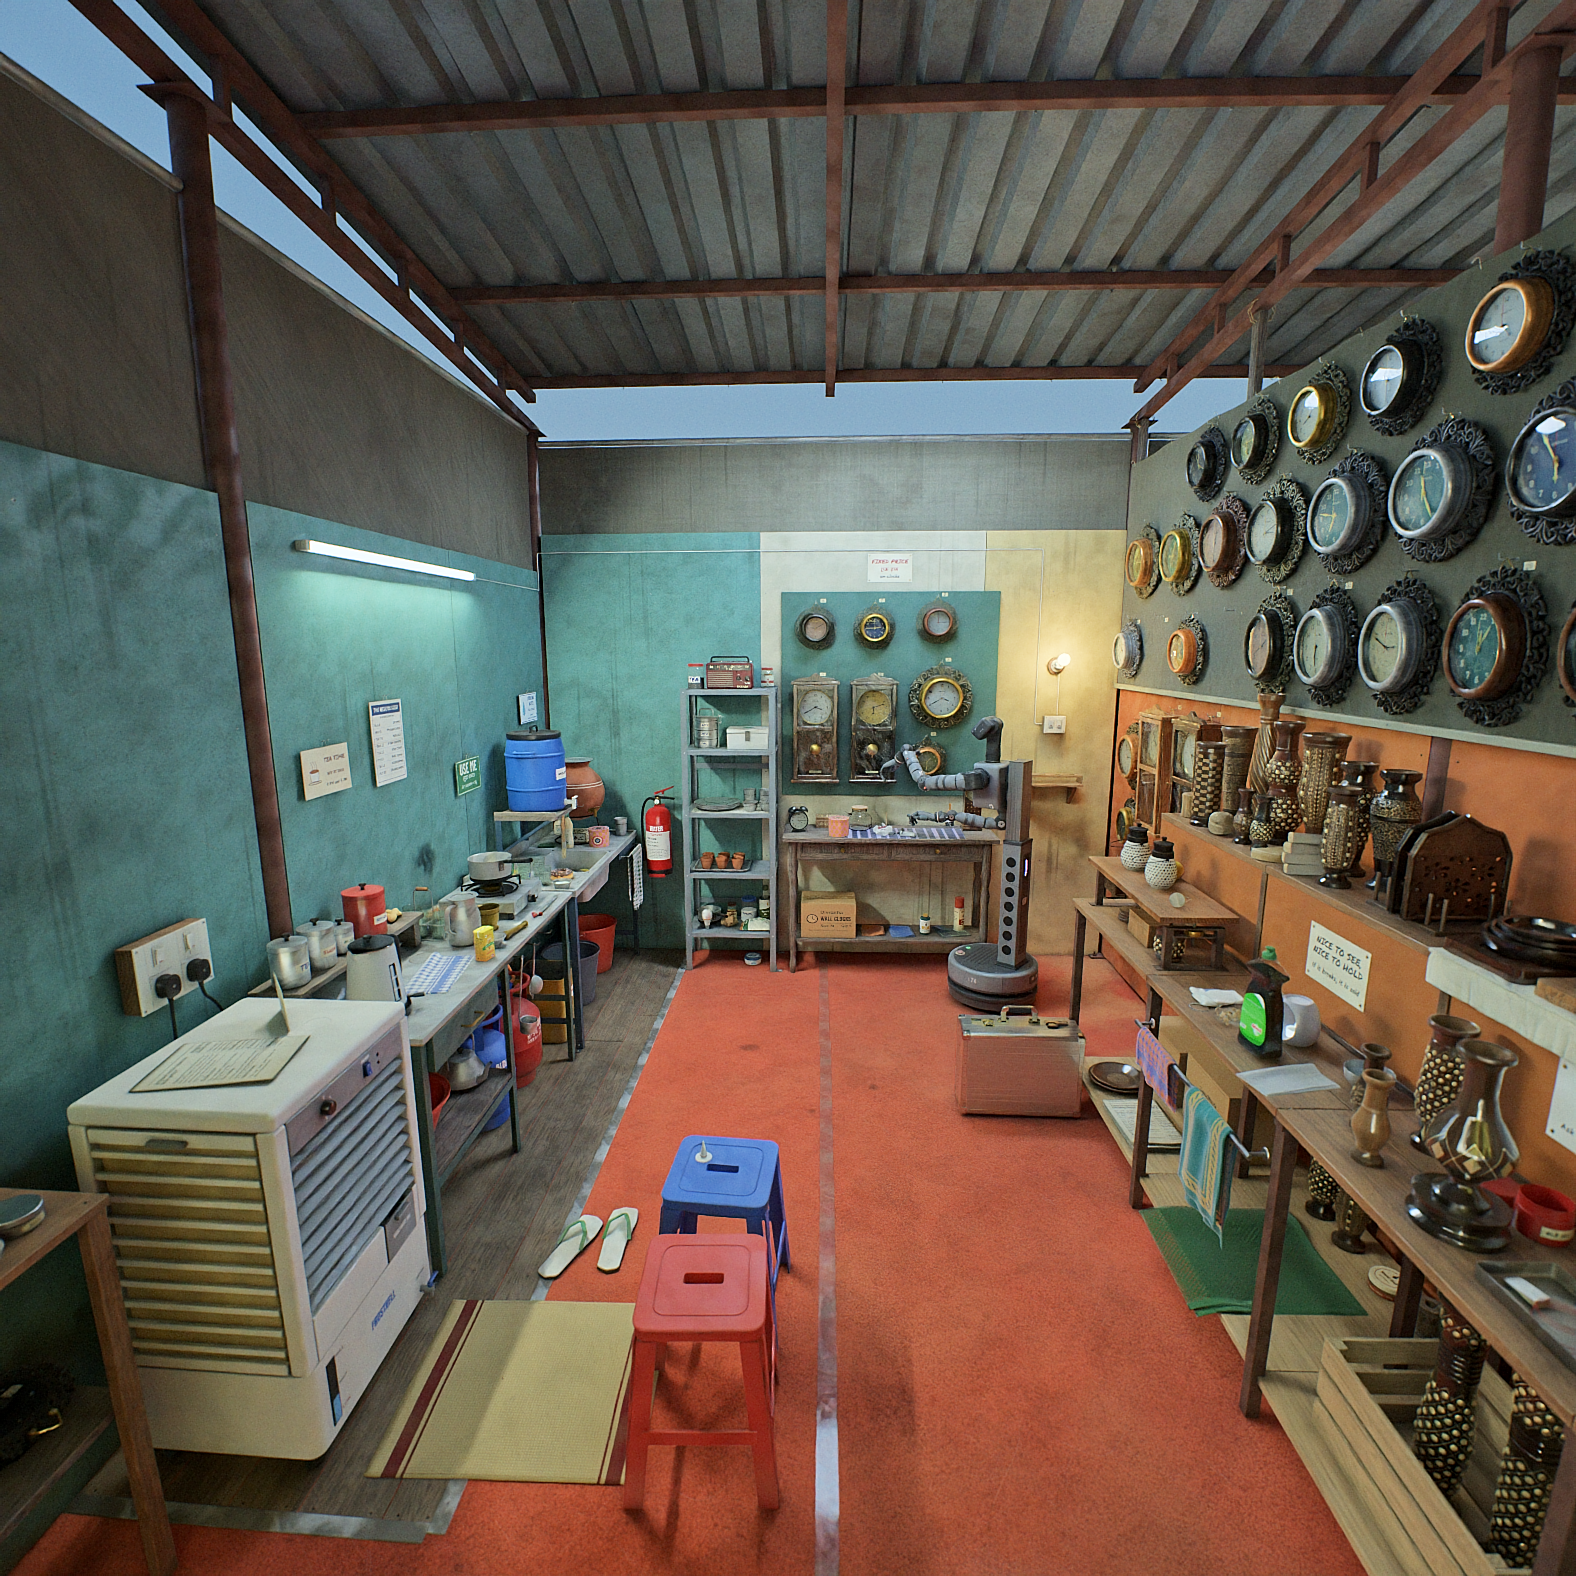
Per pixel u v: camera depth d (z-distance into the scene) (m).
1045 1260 2.344
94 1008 1.724
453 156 2.584
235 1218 1.590
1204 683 3.365
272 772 2.265
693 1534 1.609
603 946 4.393
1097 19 2.062
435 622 3.268
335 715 2.598
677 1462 1.757
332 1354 1.720
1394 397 2.115
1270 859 2.383
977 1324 2.121
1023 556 4.286
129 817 1.814
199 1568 1.532
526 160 2.607
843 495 4.303
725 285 3.323
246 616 2.160
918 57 2.233
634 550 4.386
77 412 1.694
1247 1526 1.611
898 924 4.618
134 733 1.826
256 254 2.229
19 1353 1.545
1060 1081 3.020
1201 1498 1.668
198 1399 1.663
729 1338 1.621
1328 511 2.427
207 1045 1.791
